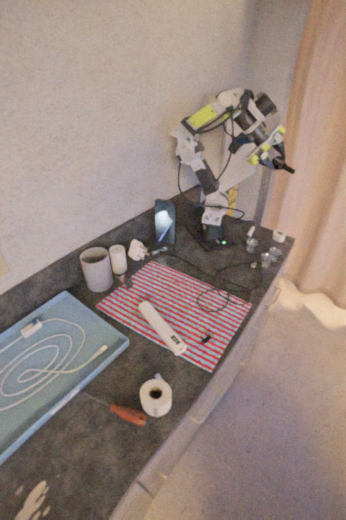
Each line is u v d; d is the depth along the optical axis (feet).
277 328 5.317
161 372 1.557
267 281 2.293
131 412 1.253
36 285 1.841
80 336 1.758
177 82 2.300
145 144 2.332
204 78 2.620
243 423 3.651
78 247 2.156
